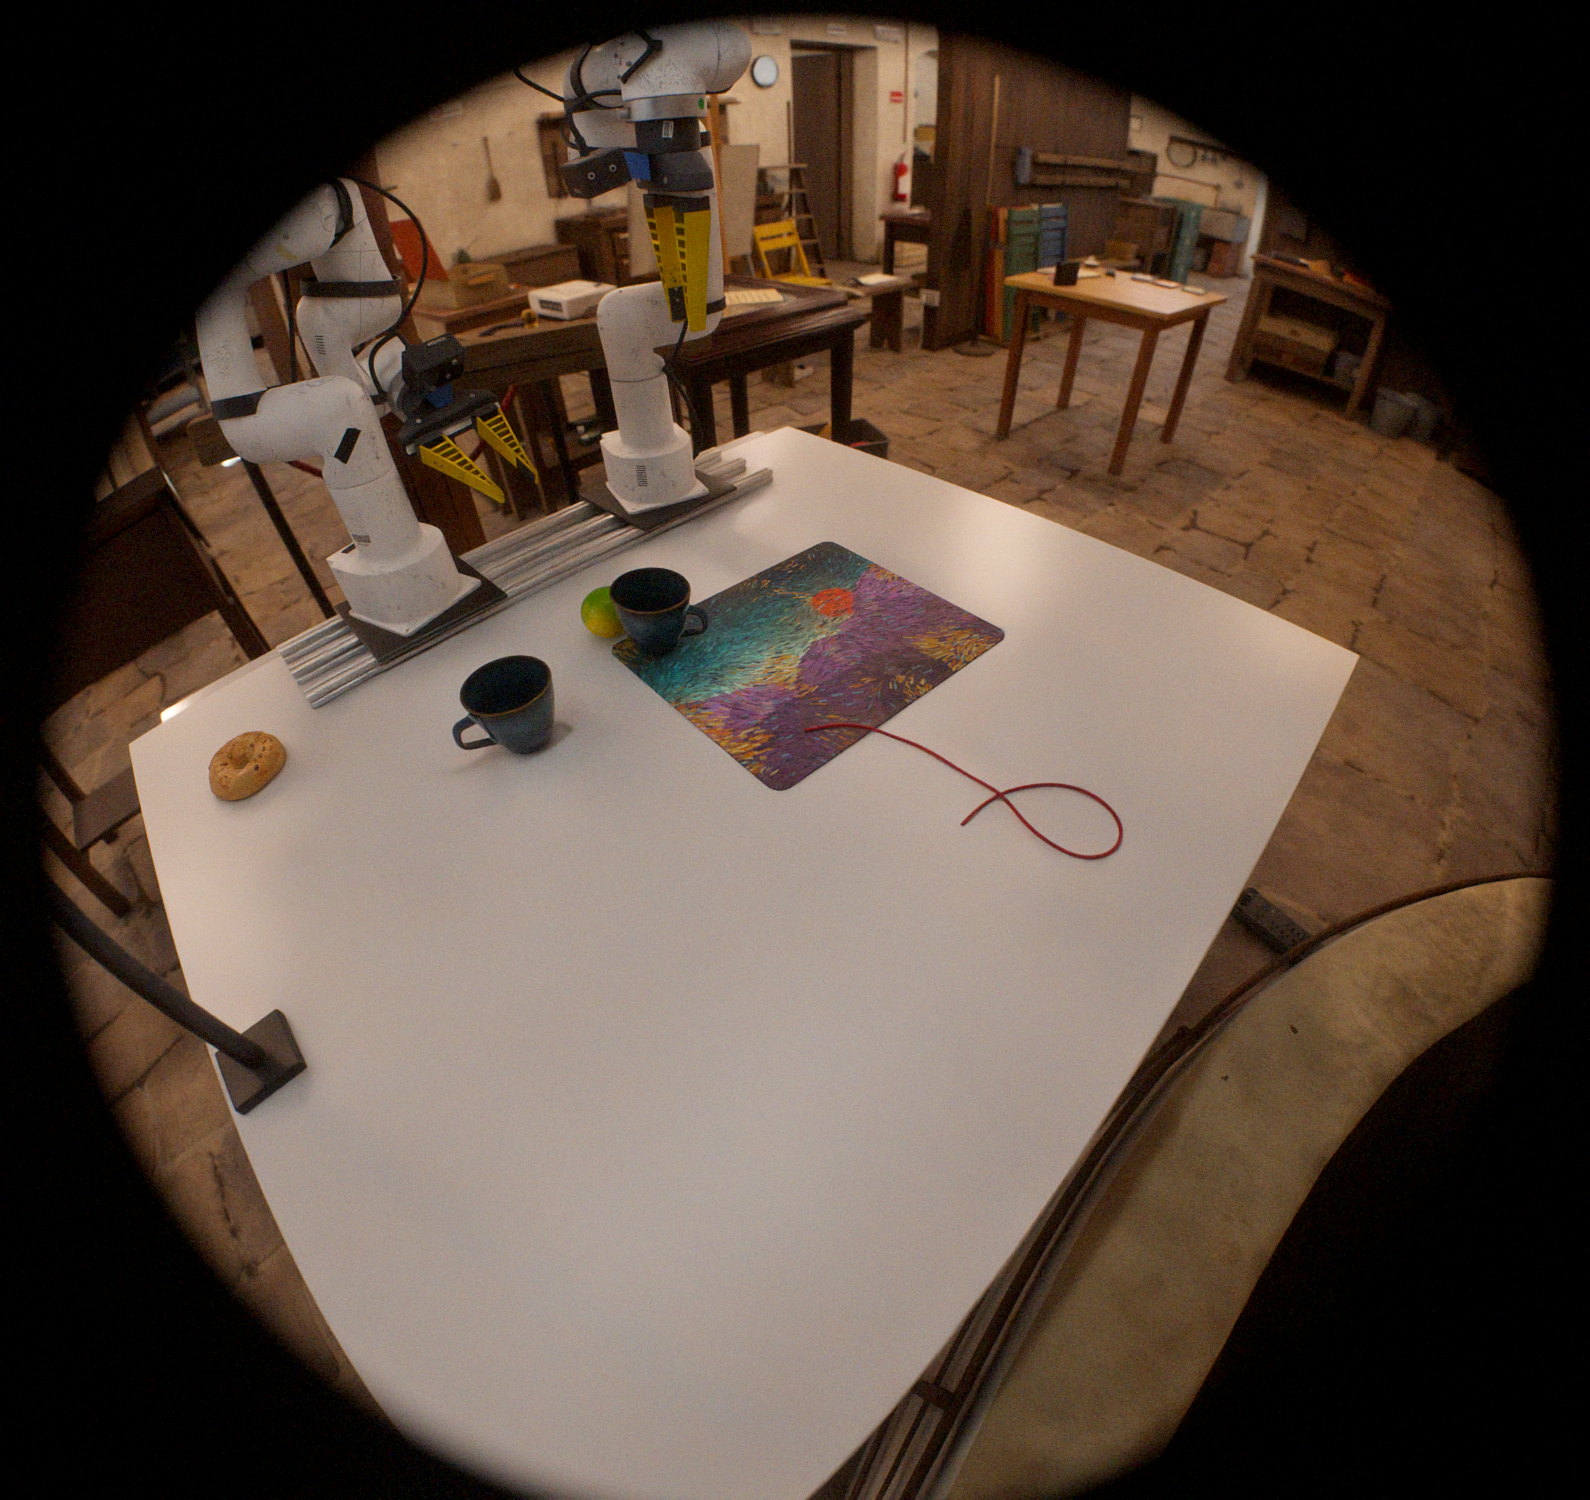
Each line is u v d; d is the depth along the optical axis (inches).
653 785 25.24
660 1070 18.18
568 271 174.15
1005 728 26.83
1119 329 197.65
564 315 88.71
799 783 25.13
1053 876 22.08
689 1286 14.67
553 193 172.71
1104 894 21.55
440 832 23.96
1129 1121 28.74
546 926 21.28
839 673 29.28
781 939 20.79
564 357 55.60
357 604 31.02
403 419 30.30
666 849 23.22
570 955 20.58
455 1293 14.40
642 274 123.56
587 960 20.46
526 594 34.11
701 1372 13.45
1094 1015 18.85
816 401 148.58
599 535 38.31
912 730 26.89
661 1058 18.40
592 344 56.03
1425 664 82.90
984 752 25.97
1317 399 159.81
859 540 37.17
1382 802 66.90
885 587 33.75
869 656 30.02
